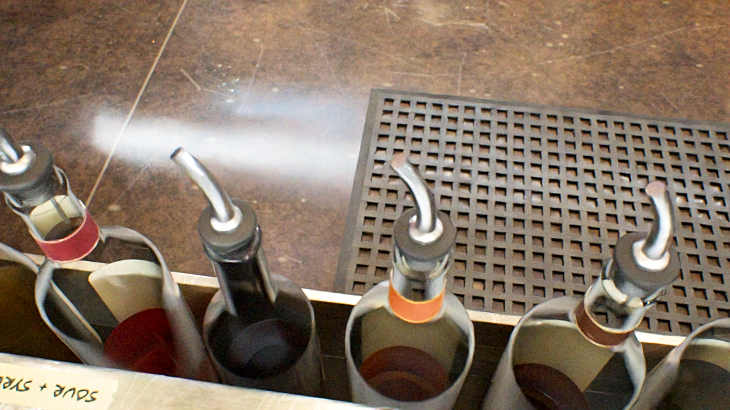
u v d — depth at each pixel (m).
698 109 1.494
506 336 0.519
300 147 1.432
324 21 1.687
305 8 1.719
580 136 1.435
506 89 1.536
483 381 0.588
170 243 1.285
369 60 1.598
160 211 1.331
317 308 0.527
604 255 1.253
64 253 0.349
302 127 1.467
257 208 1.335
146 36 1.655
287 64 1.591
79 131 1.463
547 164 1.388
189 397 0.333
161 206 1.339
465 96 1.522
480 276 1.227
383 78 1.560
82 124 1.476
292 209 1.333
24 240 1.291
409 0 1.737
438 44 1.631
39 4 1.736
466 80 1.554
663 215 0.264
